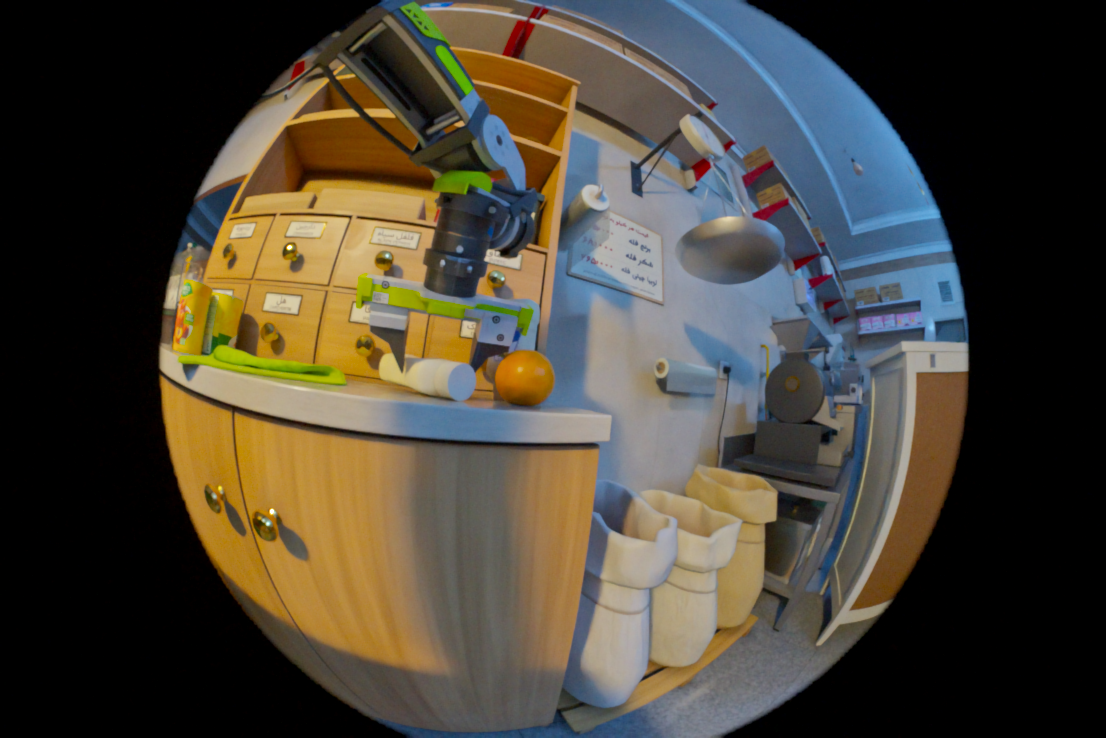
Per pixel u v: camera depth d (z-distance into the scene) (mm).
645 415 892
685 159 1024
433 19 282
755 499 579
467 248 209
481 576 214
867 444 570
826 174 1380
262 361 181
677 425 963
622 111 813
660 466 918
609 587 366
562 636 246
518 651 218
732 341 1175
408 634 166
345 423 167
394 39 65
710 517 580
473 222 200
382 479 186
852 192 1433
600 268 833
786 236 1435
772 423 887
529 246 478
